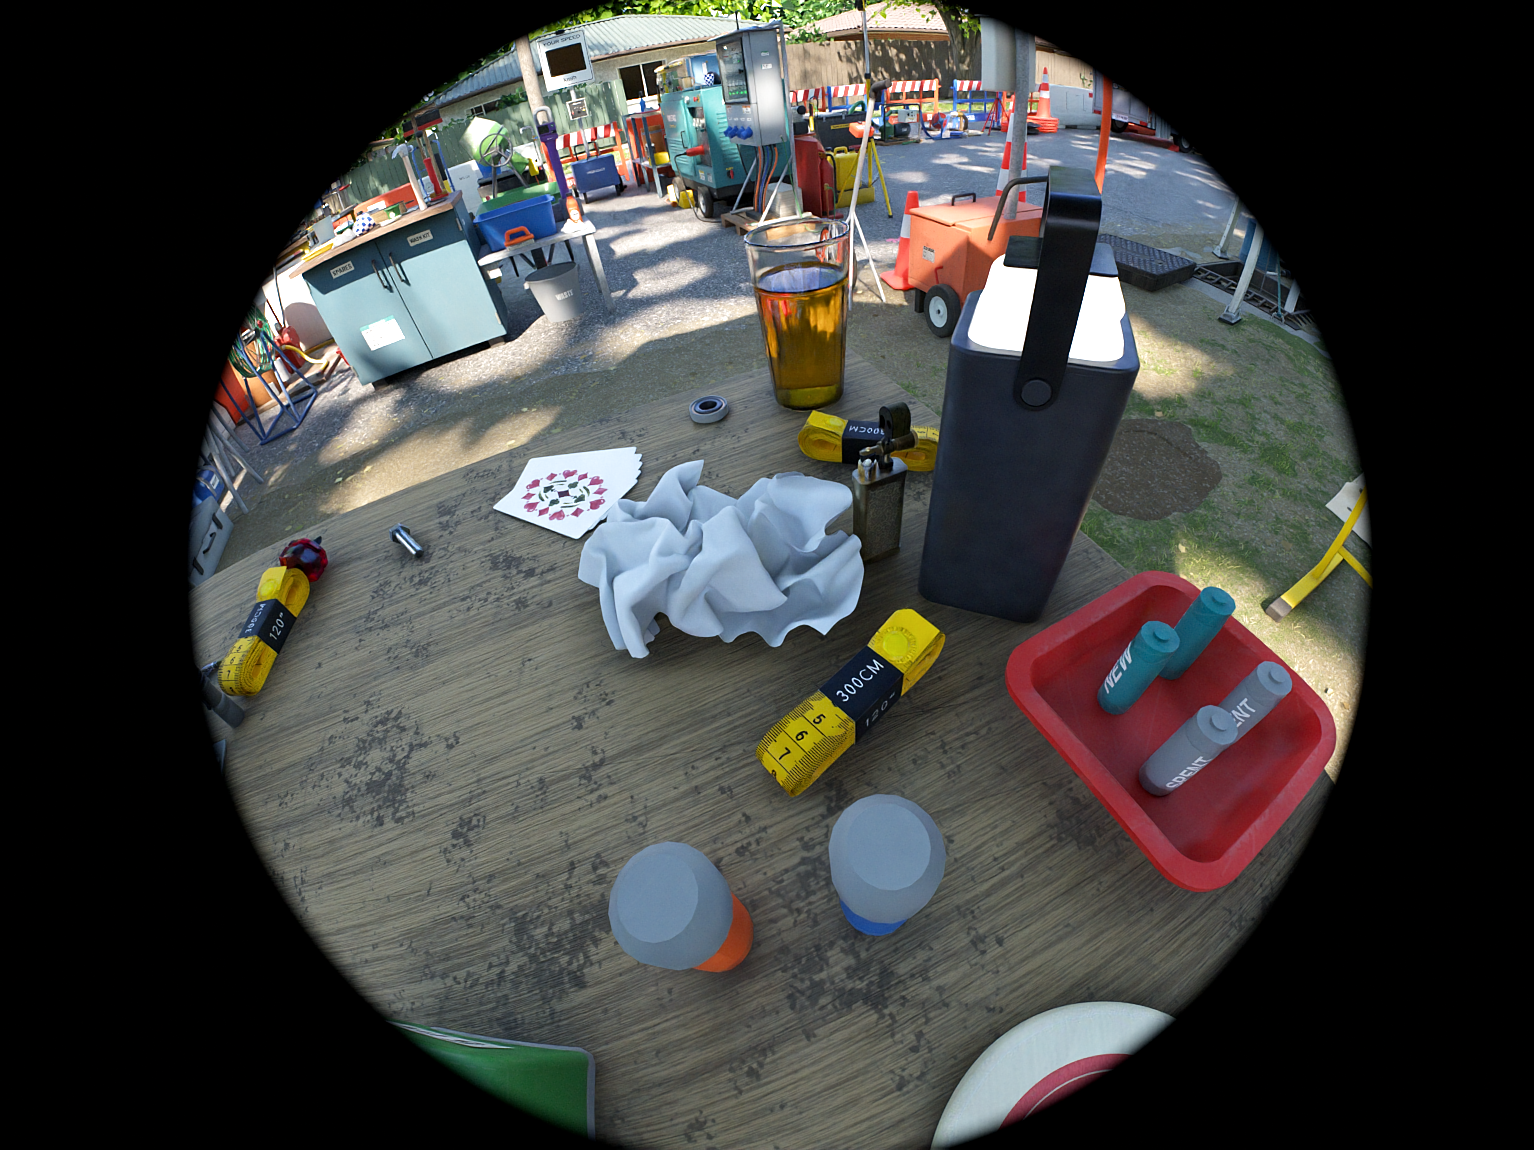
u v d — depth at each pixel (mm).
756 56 2754
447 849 202
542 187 3489
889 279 2682
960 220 1923
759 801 205
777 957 168
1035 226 1937
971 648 242
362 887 191
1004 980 154
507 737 236
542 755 228
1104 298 146
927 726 219
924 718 221
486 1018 158
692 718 233
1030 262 151
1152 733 200
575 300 2852
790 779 192
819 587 252
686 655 257
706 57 4799
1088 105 7567
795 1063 145
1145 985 144
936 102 7332
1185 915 156
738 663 251
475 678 261
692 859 123
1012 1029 141
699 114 3765
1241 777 182
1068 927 162
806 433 341
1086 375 154
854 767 211
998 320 161
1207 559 1235
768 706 233
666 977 166
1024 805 192
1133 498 1418
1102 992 146
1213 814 174
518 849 200
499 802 215
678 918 112
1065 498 189
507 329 2765
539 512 347
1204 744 152
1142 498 1414
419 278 2346
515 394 2297
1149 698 211
